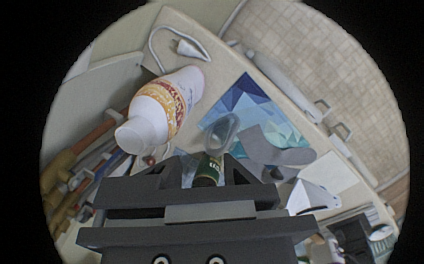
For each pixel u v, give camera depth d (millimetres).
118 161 442
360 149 1341
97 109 253
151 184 75
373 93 1017
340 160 404
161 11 243
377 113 1105
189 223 69
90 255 460
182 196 71
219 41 275
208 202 72
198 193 73
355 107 1116
